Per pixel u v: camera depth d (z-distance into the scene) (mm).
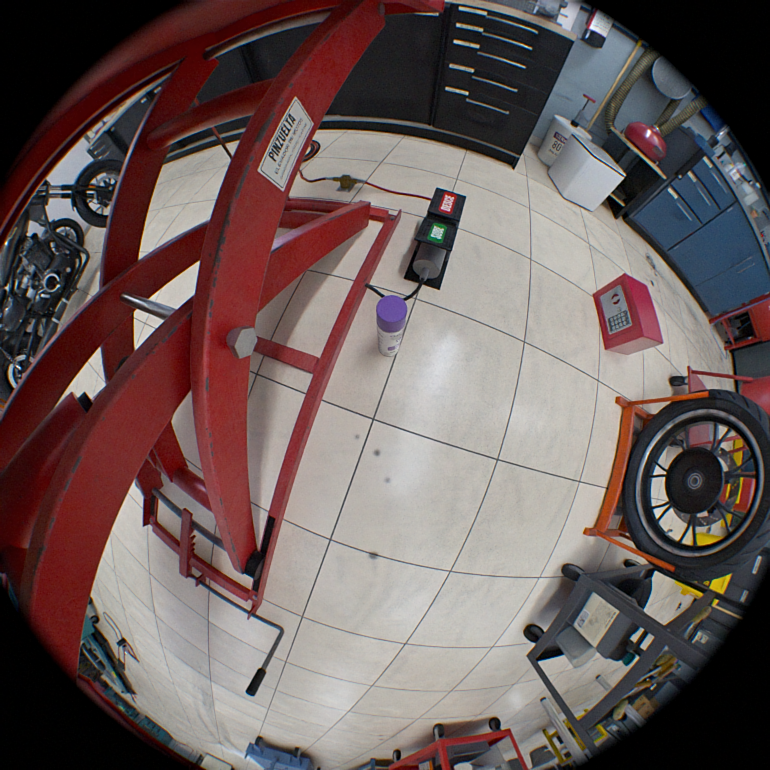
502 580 530
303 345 658
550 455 600
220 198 165
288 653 464
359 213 597
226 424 305
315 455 607
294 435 604
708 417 240
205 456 284
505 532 562
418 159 826
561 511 565
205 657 407
